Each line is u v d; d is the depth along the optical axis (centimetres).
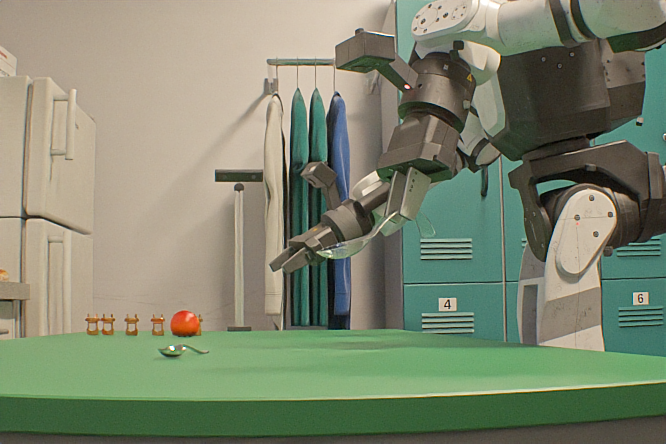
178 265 280.5
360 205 167.4
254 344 122.7
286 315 281.0
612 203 127.3
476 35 100.7
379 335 161.6
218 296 280.3
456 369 65.3
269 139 232.8
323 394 47.5
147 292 278.9
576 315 127.0
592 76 126.7
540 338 127.0
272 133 233.8
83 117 241.2
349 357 85.9
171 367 70.6
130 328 277.2
